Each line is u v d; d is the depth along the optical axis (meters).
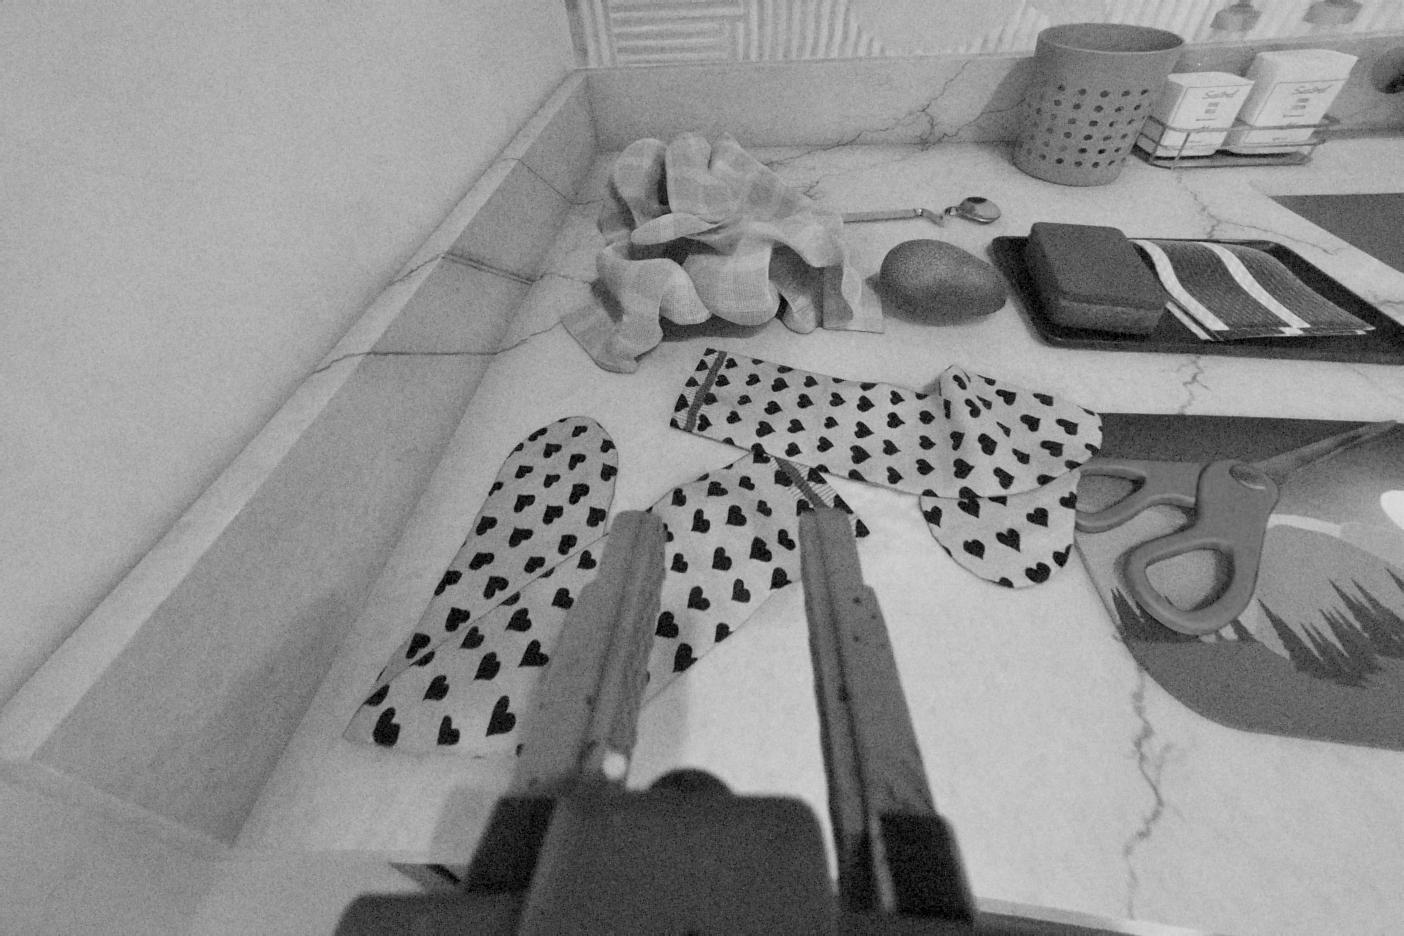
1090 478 0.300
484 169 0.459
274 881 0.263
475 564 0.278
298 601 0.233
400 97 0.349
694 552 0.279
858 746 0.077
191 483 0.220
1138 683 0.232
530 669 0.232
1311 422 0.324
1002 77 0.624
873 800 0.072
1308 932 0.184
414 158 0.363
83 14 0.189
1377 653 0.237
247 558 0.210
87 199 0.188
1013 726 0.221
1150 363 0.369
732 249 0.386
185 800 0.193
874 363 0.382
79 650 0.173
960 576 0.266
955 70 0.623
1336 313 0.387
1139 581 0.249
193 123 0.221
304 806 0.216
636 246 0.439
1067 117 0.535
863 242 0.504
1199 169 0.583
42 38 0.179
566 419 0.353
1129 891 0.190
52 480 0.180
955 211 0.530
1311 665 0.233
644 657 0.106
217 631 0.200
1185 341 0.379
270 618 0.220
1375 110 0.625
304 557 0.235
